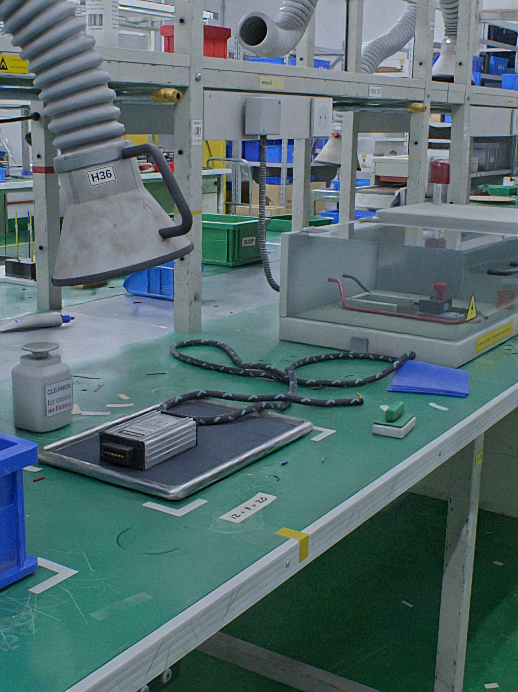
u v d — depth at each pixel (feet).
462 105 9.171
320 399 4.436
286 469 3.660
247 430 4.004
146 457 3.513
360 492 3.444
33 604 2.612
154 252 3.424
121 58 5.019
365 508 3.444
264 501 3.342
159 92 5.264
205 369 5.078
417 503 9.998
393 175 13.236
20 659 2.345
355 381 4.785
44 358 4.021
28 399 3.989
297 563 3.053
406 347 5.307
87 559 2.885
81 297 6.993
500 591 8.145
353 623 7.588
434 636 7.414
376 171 13.366
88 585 2.726
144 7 21.456
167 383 4.799
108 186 3.433
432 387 4.739
